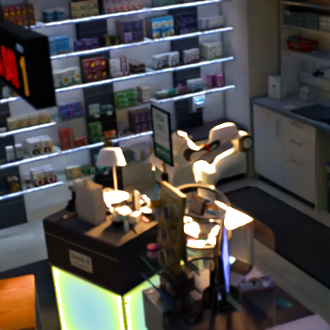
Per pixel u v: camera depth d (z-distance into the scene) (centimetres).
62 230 396.2
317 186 597.9
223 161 411.9
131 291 383.2
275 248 547.8
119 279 373.1
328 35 623.8
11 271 545.5
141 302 392.7
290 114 602.8
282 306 297.9
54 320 472.5
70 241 394.2
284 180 640.9
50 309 486.6
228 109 703.9
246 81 658.0
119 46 605.7
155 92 665.9
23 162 595.9
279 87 640.0
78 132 639.6
